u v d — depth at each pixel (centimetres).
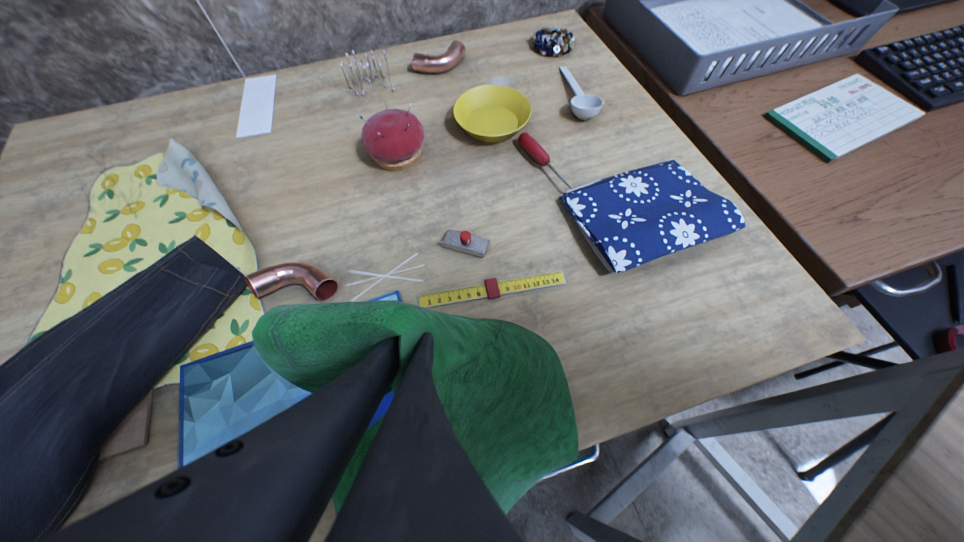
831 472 94.9
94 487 28.8
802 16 63.5
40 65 50.8
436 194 42.6
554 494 93.9
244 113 50.4
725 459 84.8
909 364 43.3
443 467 6.6
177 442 30.2
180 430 30.4
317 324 13.0
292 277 35.6
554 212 40.9
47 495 27.8
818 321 34.0
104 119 50.6
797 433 99.5
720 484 94.1
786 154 48.5
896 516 29.3
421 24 62.0
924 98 51.8
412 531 5.3
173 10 50.4
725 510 91.4
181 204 42.7
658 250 35.4
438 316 15.5
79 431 28.2
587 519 78.1
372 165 45.1
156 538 5.2
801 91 54.7
